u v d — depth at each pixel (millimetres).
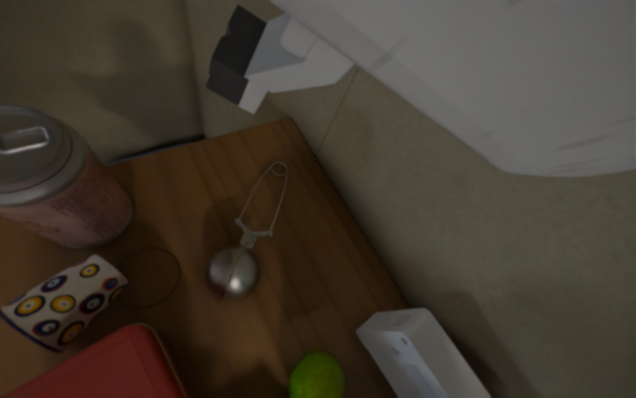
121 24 556
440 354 204
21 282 220
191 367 231
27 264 226
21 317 175
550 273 174
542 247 172
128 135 807
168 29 613
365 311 298
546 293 181
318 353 235
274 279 282
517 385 232
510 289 202
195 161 309
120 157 865
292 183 336
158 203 278
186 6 575
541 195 161
